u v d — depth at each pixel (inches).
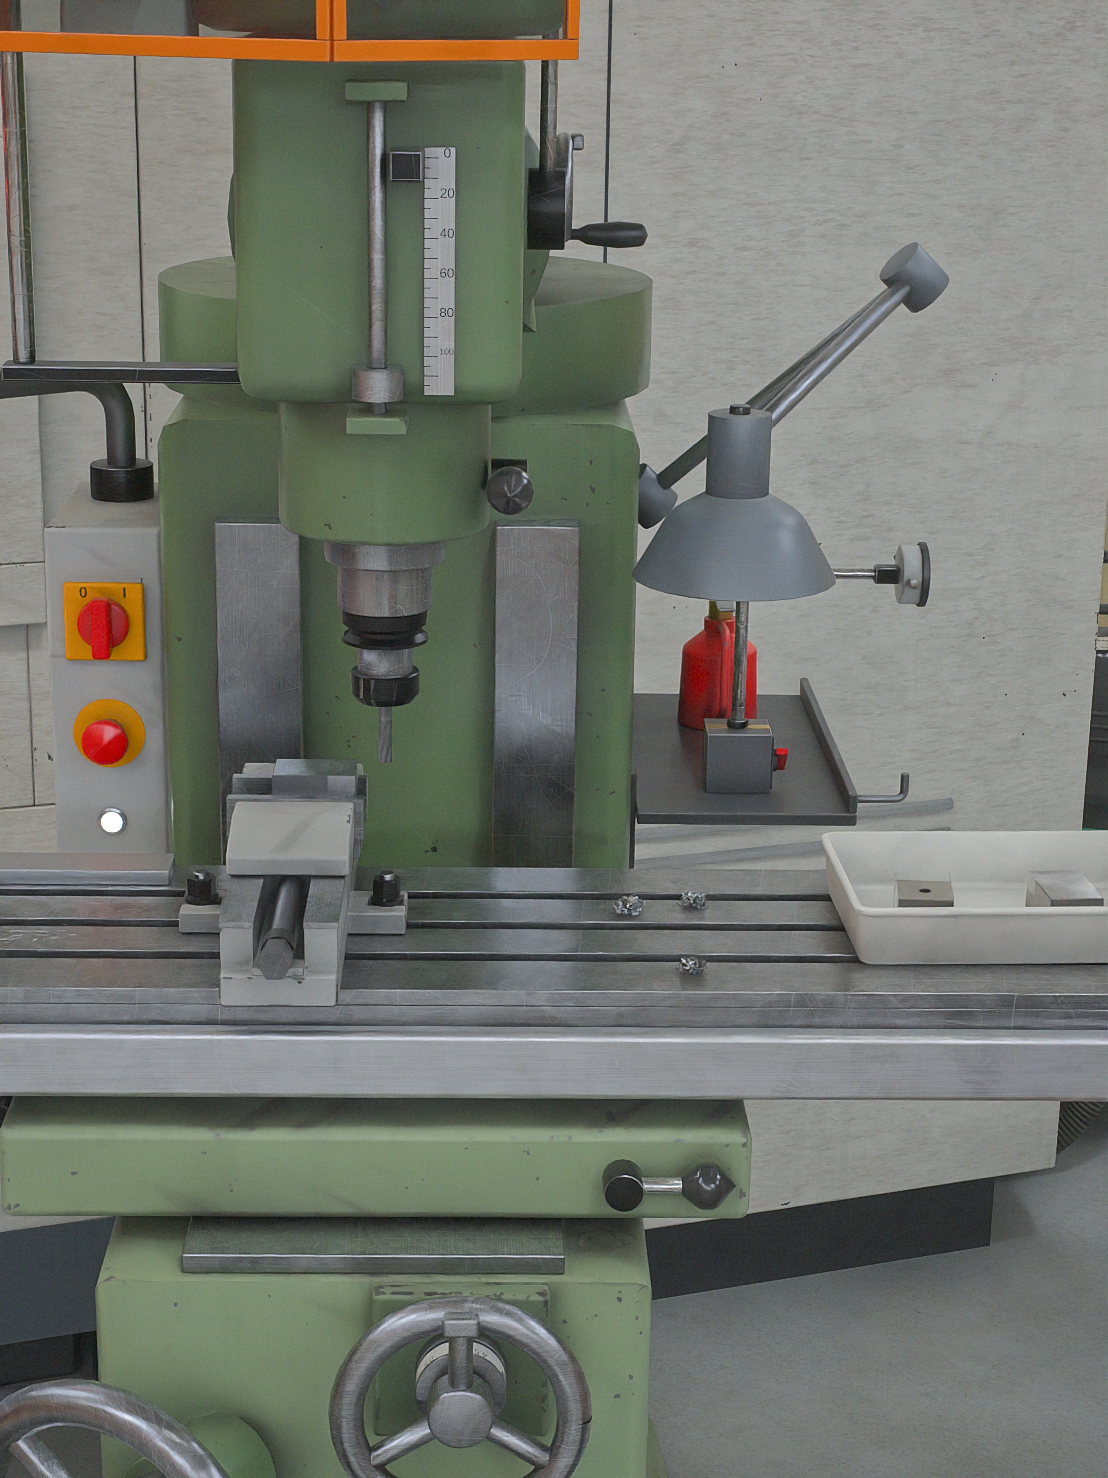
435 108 66.48
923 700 132.42
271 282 67.67
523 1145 71.33
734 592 75.49
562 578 85.30
